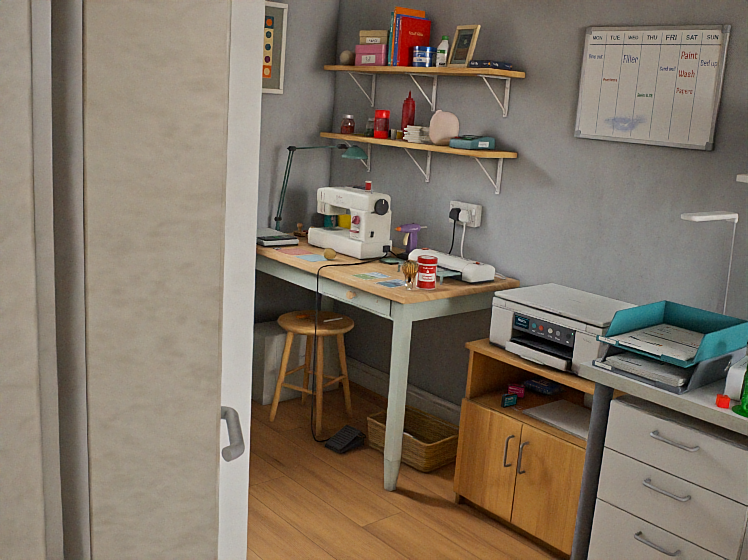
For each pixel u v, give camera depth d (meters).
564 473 2.431
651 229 2.654
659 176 2.613
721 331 1.991
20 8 0.179
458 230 3.334
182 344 0.209
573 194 2.879
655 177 2.624
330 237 3.374
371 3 3.613
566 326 2.432
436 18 3.314
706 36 2.433
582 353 2.396
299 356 3.689
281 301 3.942
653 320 2.257
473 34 3.031
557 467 2.450
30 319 0.196
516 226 3.095
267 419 3.459
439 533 2.626
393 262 3.207
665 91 2.557
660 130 2.584
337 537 2.560
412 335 3.613
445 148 3.063
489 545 2.572
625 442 2.064
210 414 0.215
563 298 2.611
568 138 2.872
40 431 0.203
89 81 0.189
